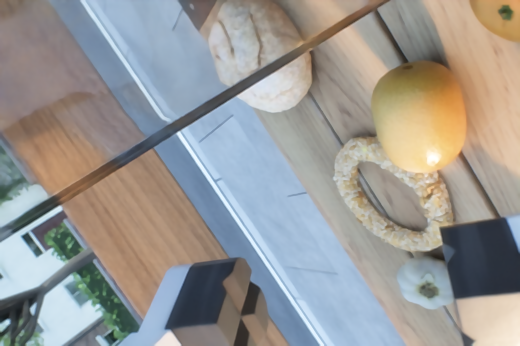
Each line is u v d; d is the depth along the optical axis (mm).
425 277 379
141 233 519
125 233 513
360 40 323
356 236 494
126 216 515
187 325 73
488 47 250
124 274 508
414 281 384
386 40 305
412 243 394
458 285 61
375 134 369
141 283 513
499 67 252
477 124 285
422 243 383
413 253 426
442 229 71
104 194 510
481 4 186
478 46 254
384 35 304
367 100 353
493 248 64
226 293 76
